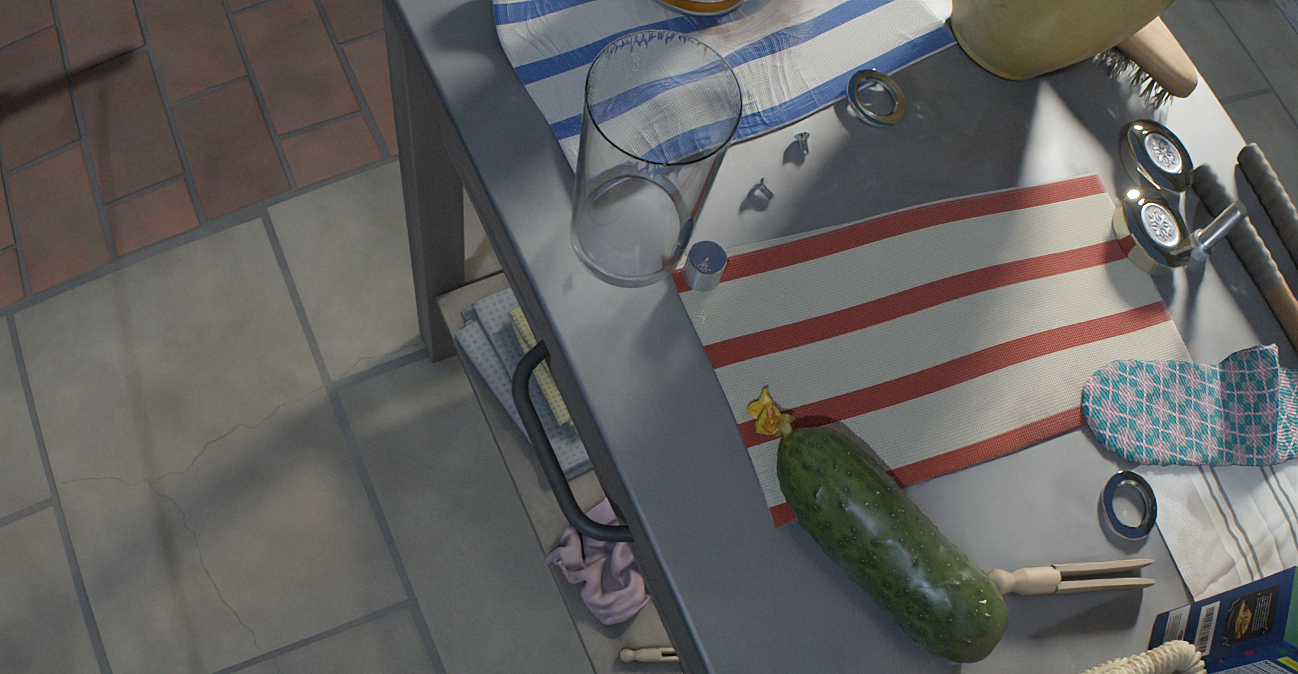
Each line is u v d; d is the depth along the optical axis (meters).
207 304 1.422
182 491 1.351
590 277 0.541
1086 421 0.528
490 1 0.589
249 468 1.362
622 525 0.599
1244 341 0.549
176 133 1.500
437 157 0.947
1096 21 0.472
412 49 0.589
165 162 1.482
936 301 0.542
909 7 0.601
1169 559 0.510
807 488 0.476
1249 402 0.522
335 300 1.428
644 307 0.537
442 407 1.391
